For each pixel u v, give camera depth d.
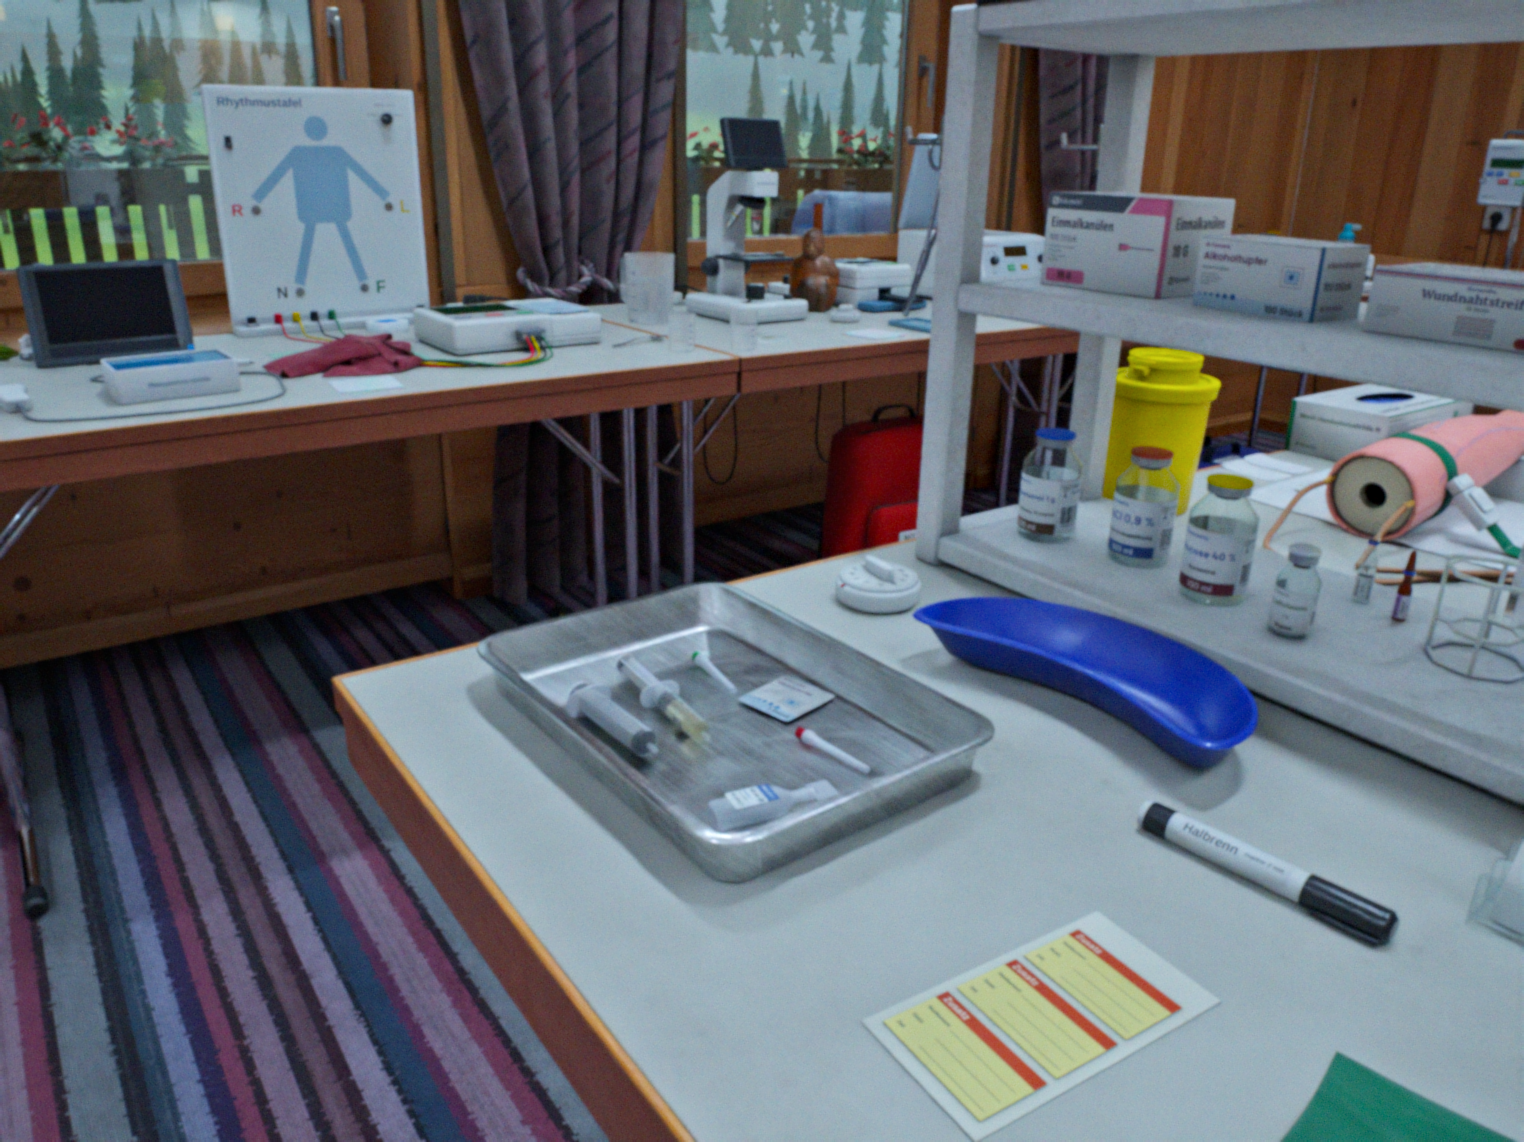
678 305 2.617
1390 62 4.058
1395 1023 0.471
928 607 0.801
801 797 0.633
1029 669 0.757
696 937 0.520
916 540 1.003
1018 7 0.795
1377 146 4.161
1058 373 2.941
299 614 2.710
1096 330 0.797
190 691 2.317
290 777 2.010
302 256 2.173
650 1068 0.444
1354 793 0.646
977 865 0.576
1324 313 0.736
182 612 2.424
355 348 1.845
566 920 0.529
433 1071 1.373
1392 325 0.687
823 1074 0.442
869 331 2.270
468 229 2.550
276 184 2.105
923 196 2.820
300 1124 1.289
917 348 2.226
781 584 0.947
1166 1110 0.427
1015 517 1.037
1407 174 4.093
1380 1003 0.482
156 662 2.443
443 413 1.695
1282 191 4.395
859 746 0.689
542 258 2.537
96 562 2.301
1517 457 1.197
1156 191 3.937
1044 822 0.615
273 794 1.956
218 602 2.468
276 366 1.795
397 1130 1.286
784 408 3.253
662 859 0.577
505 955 0.563
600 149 2.517
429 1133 1.284
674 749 0.681
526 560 2.832
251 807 1.915
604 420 2.778
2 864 1.740
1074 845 0.594
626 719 0.686
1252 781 0.658
